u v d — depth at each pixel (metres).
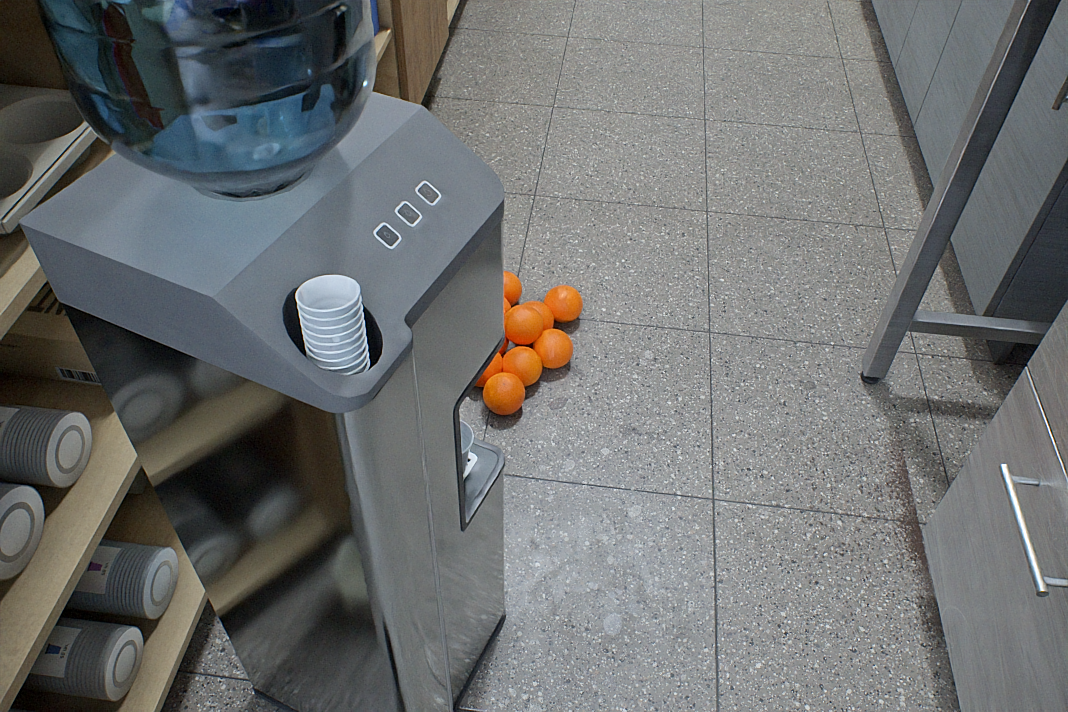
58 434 0.906
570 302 1.689
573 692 1.223
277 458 0.690
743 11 2.732
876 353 1.580
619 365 1.663
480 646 1.215
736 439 1.544
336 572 0.791
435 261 0.682
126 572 1.110
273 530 0.792
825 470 1.500
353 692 1.007
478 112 2.285
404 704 0.967
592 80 2.414
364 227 0.659
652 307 1.778
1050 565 0.940
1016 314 1.589
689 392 1.619
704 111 2.314
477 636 1.180
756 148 2.193
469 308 0.761
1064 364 0.954
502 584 1.214
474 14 2.680
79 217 0.628
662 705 1.213
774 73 2.462
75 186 0.654
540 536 1.398
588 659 1.257
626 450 1.522
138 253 0.601
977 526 1.121
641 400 1.603
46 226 0.620
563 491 1.459
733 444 1.536
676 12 2.718
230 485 0.767
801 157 2.169
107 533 1.251
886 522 1.429
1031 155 1.478
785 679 1.243
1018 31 1.142
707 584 1.345
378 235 0.663
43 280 0.780
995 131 1.245
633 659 1.259
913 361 1.686
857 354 1.696
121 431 0.999
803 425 1.569
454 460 0.857
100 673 1.032
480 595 1.123
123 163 0.676
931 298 1.814
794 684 1.238
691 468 1.498
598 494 1.456
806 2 2.786
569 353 1.622
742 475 1.489
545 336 1.615
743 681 1.239
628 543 1.392
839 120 2.294
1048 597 0.937
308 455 0.662
